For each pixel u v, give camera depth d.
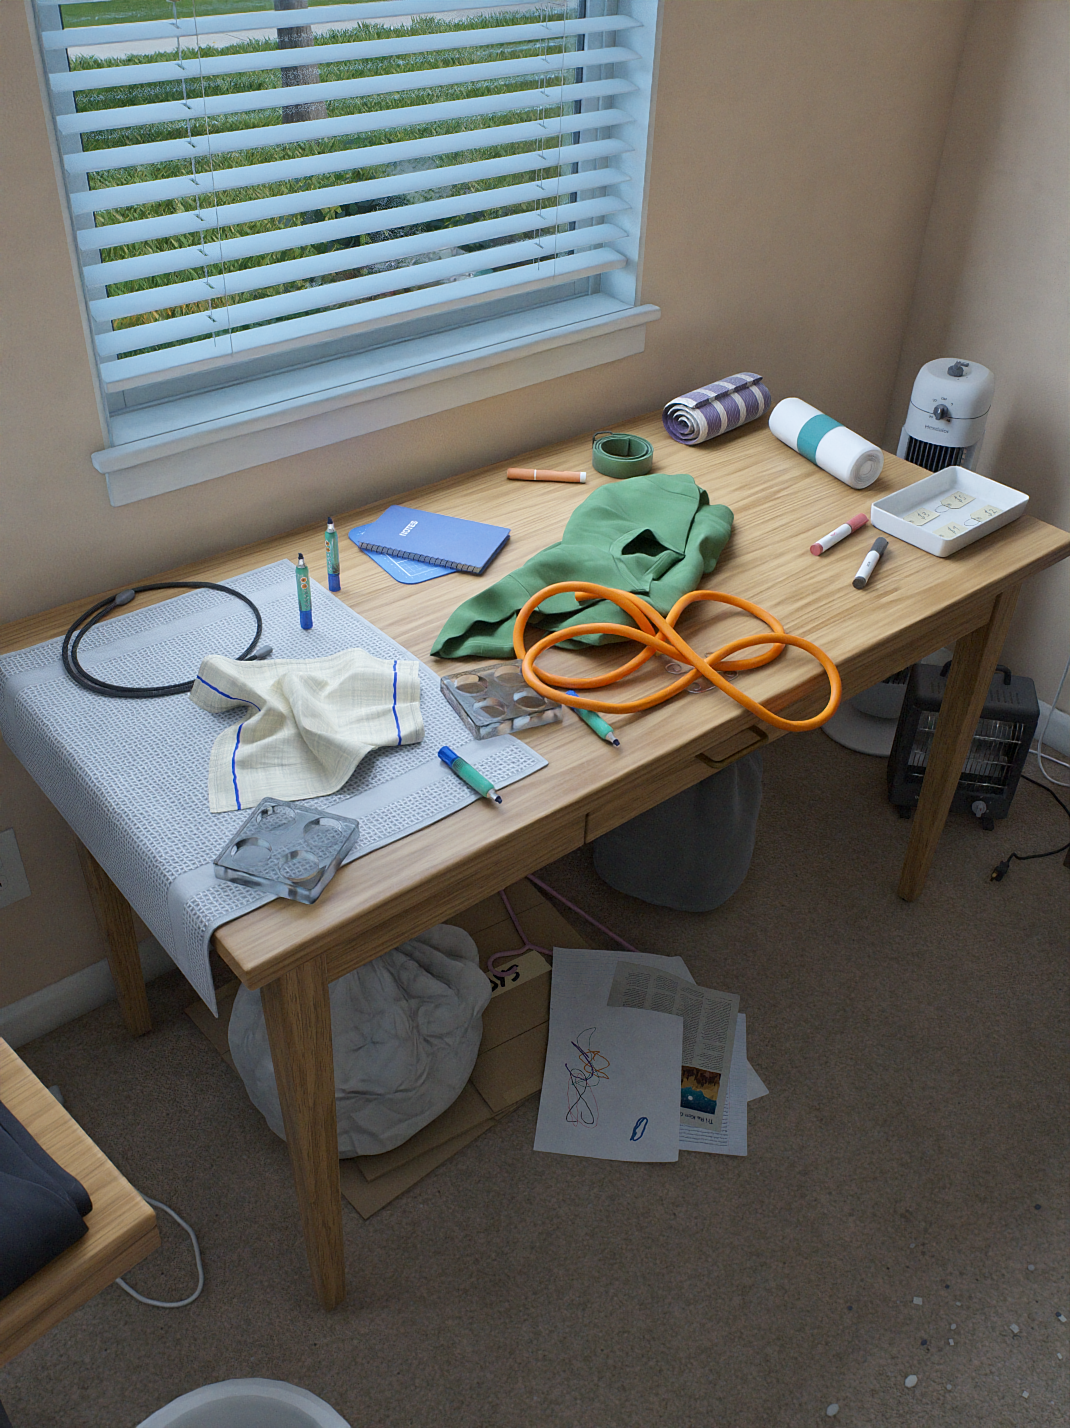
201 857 1.319
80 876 1.982
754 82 2.079
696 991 2.183
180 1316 1.712
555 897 2.357
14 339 1.524
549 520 1.923
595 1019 2.111
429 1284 1.758
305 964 1.315
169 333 1.675
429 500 1.962
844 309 2.519
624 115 1.982
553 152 1.951
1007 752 2.528
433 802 1.399
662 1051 2.073
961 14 2.320
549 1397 1.642
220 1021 2.098
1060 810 2.596
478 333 2.028
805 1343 1.708
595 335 2.081
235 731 1.468
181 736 1.478
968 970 2.245
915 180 2.466
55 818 1.899
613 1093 2.011
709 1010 2.152
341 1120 1.808
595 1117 1.977
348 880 1.302
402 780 1.427
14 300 1.503
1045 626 2.680
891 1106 2.013
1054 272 2.389
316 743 1.420
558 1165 1.911
